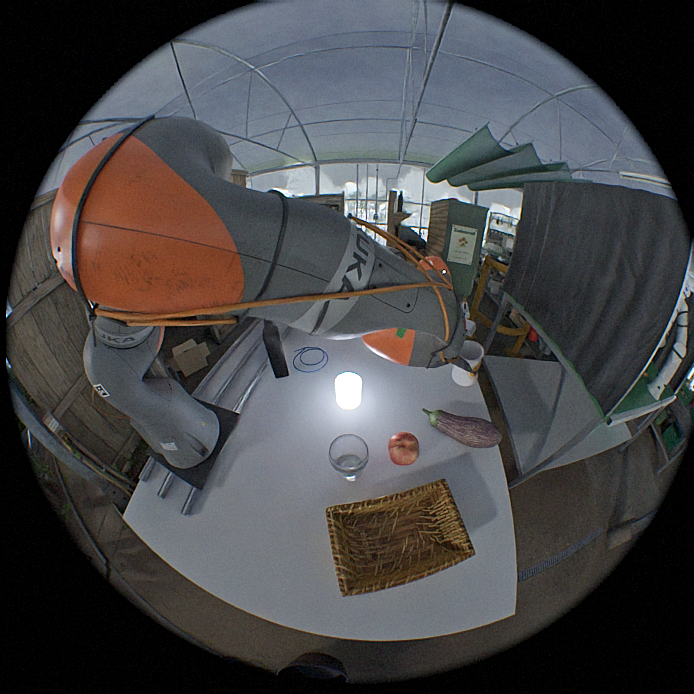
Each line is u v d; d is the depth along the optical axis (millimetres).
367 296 188
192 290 98
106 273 51
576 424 970
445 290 252
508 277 1298
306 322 188
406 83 1372
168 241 69
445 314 227
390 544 301
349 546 293
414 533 319
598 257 442
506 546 234
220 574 181
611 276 383
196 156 75
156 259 69
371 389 713
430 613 134
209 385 682
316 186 4210
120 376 220
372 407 649
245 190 101
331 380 745
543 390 1335
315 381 738
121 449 751
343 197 4236
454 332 250
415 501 385
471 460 470
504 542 246
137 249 58
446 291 253
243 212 96
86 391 544
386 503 353
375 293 176
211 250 90
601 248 411
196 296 104
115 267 53
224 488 383
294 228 126
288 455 498
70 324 429
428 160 3415
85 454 330
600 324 466
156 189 53
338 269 160
